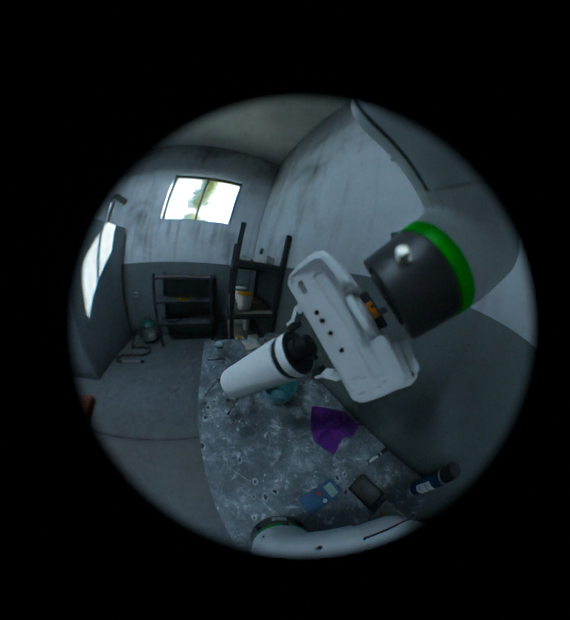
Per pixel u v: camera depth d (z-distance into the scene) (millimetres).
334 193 534
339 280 119
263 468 240
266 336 1038
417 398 293
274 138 699
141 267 1069
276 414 454
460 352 197
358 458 301
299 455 307
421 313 69
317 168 613
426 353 289
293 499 159
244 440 314
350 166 386
